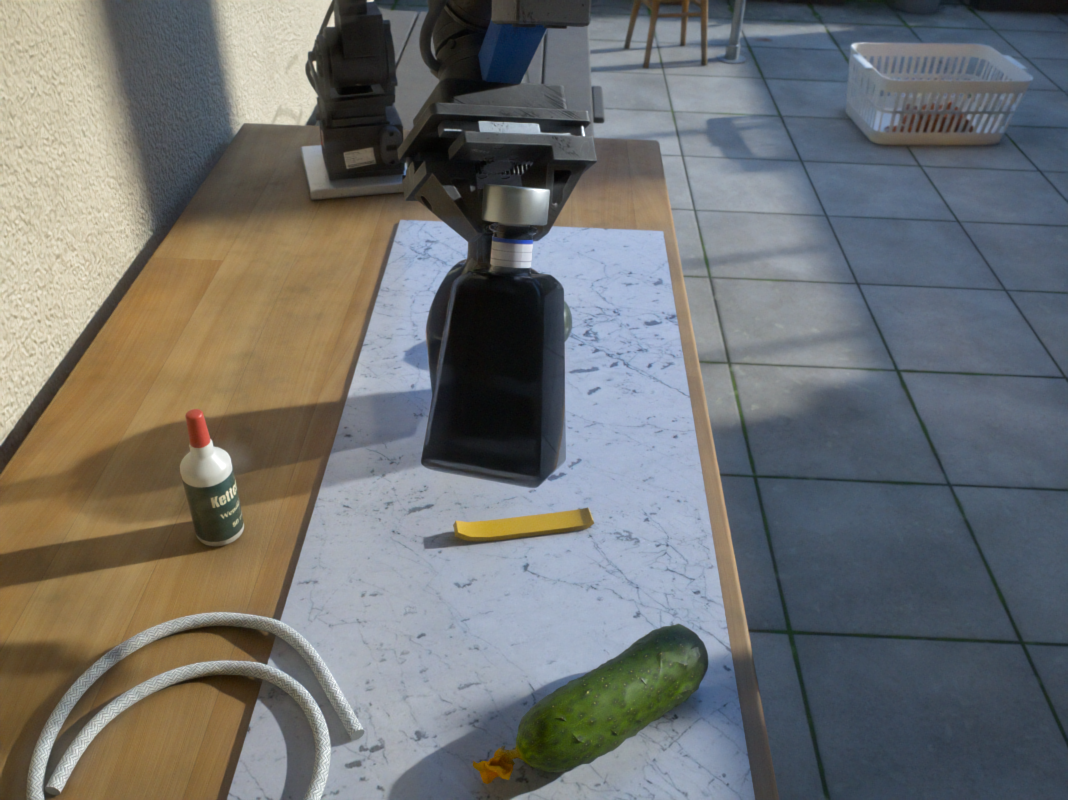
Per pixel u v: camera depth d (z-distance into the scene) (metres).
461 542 0.748
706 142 3.365
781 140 3.400
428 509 0.776
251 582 0.714
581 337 0.978
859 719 1.541
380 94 1.186
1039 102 3.781
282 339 0.965
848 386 2.252
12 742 0.605
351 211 1.188
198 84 1.284
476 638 0.676
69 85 0.940
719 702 0.641
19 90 0.852
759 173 3.175
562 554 0.742
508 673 0.654
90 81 0.982
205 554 0.735
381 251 1.112
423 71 2.068
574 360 0.946
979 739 1.519
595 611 0.699
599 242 1.138
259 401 0.885
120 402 0.877
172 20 1.187
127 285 1.092
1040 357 2.373
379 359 0.937
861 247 2.793
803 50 4.198
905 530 1.882
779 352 2.355
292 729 0.615
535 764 0.578
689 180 3.115
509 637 0.678
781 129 3.480
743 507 1.919
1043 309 2.552
